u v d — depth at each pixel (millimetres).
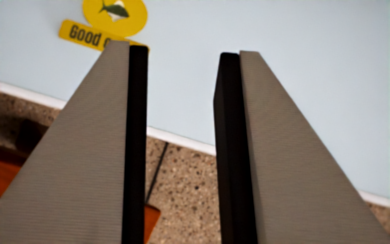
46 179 86
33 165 87
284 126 97
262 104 100
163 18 561
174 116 574
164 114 572
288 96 101
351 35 599
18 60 541
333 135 608
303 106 598
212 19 570
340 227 85
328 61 598
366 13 600
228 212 91
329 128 606
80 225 81
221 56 108
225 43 576
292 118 98
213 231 1430
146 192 1388
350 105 608
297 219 85
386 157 622
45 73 546
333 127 607
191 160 1400
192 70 572
